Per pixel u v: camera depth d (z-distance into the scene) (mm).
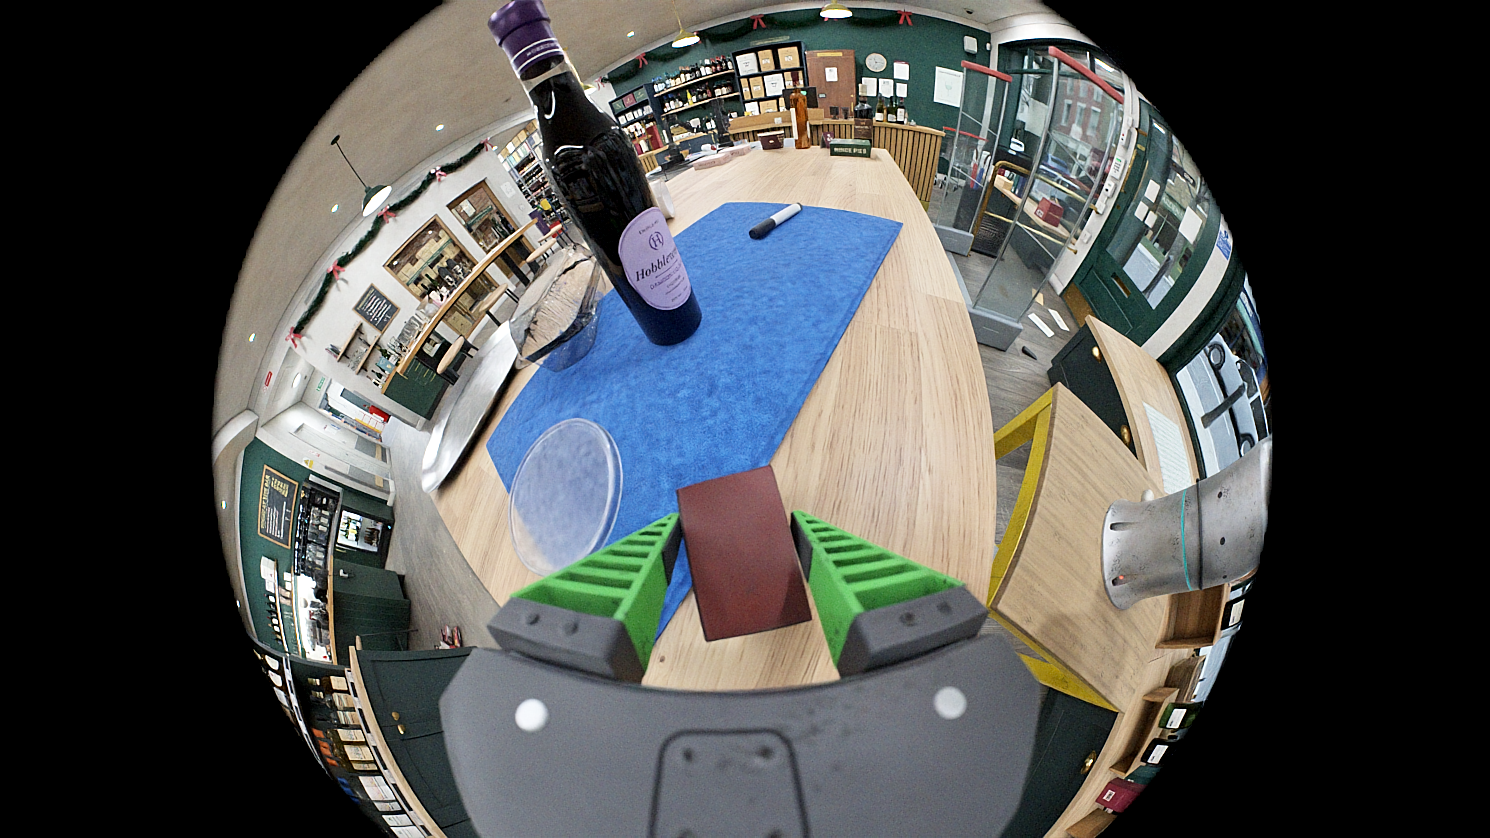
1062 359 770
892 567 73
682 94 2165
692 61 1566
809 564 93
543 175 3398
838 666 57
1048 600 143
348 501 1080
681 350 238
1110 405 467
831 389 194
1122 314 517
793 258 274
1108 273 539
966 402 166
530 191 3794
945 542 133
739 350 223
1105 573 116
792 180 453
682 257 329
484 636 944
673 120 1150
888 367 192
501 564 188
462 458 265
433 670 465
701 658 134
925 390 177
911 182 1648
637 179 113
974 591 115
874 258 252
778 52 1320
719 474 179
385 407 1737
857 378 193
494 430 268
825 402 190
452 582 1146
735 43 1242
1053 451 202
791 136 1630
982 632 612
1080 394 653
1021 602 155
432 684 397
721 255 308
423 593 1159
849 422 180
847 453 171
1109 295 590
